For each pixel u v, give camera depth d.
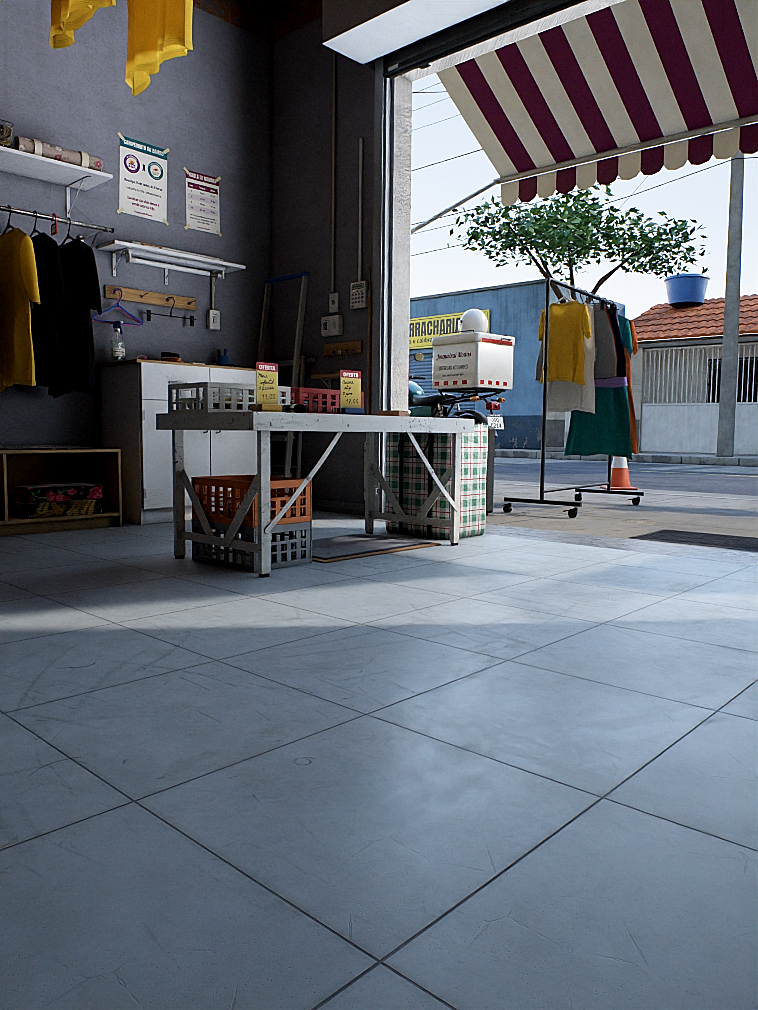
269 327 5.009
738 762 1.141
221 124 4.611
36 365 3.549
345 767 1.120
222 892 0.807
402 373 4.394
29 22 3.730
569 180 5.028
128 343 4.281
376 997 0.655
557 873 0.849
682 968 0.692
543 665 1.627
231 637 1.823
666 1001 0.650
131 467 3.988
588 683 1.510
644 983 0.673
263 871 0.848
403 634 1.869
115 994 0.652
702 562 2.972
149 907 0.778
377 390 4.278
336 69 4.457
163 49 2.295
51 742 1.191
